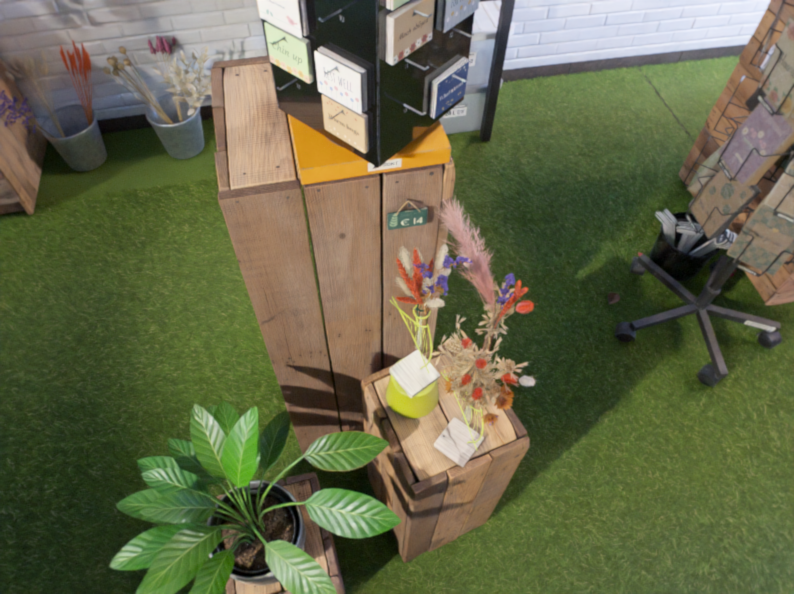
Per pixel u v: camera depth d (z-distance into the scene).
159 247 2.253
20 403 1.886
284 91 0.838
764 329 2.075
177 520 0.980
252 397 1.897
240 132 0.926
